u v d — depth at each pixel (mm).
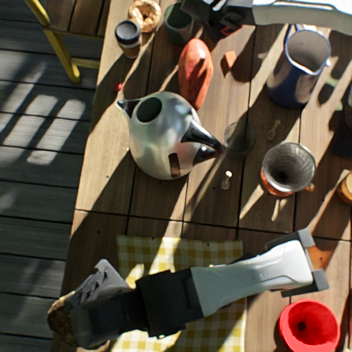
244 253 1143
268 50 1273
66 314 837
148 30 1282
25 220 1928
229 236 1154
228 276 652
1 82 2083
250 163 1197
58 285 1861
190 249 1148
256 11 871
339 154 1186
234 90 1248
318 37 1077
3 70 2097
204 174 1194
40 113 2042
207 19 948
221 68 1264
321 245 1143
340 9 808
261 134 1216
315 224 1155
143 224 1166
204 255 1143
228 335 1098
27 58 2108
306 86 1118
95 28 1627
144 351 1094
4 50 2122
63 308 833
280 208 1167
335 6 813
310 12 836
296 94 1152
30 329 1824
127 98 1250
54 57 2106
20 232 1917
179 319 611
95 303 646
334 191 1174
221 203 1174
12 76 2088
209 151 1068
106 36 1297
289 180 1154
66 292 1132
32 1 1510
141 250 1150
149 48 1284
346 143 1192
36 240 1907
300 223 1157
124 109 1067
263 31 1288
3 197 1955
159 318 612
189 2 941
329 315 1023
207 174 1193
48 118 2035
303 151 1113
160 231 1161
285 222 1158
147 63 1274
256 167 1194
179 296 621
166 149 996
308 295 1115
